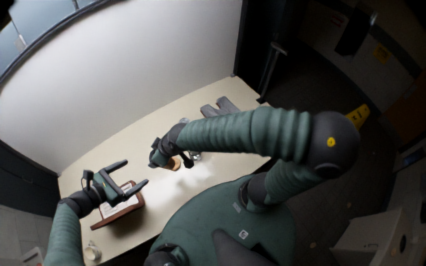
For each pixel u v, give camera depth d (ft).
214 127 0.853
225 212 1.749
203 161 3.145
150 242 4.406
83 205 0.985
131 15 1.630
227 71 4.078
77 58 1.591
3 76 0.654
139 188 1.475
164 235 1.617
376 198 4.829
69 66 1.580
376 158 5.819
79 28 1.260
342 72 8.509
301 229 4.593
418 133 3.955
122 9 1.461
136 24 1.808
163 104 3.712
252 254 0.441
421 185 2.246
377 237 2.349
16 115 1.228
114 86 2.479
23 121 1.415
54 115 1.921
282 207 1.774
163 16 1.945
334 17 6.041
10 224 1.625
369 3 3.231
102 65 2.001
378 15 3.277
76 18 1.108
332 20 6.337
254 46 5.647
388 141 6.389
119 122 3.236
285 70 8.392
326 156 0.505
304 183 0.753
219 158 3.178
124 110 3.081
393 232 1.827
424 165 2.650
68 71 1.625
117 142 3.307
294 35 9.717
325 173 0.550
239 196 1.822
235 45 3.397
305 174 0.685
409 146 4.984
